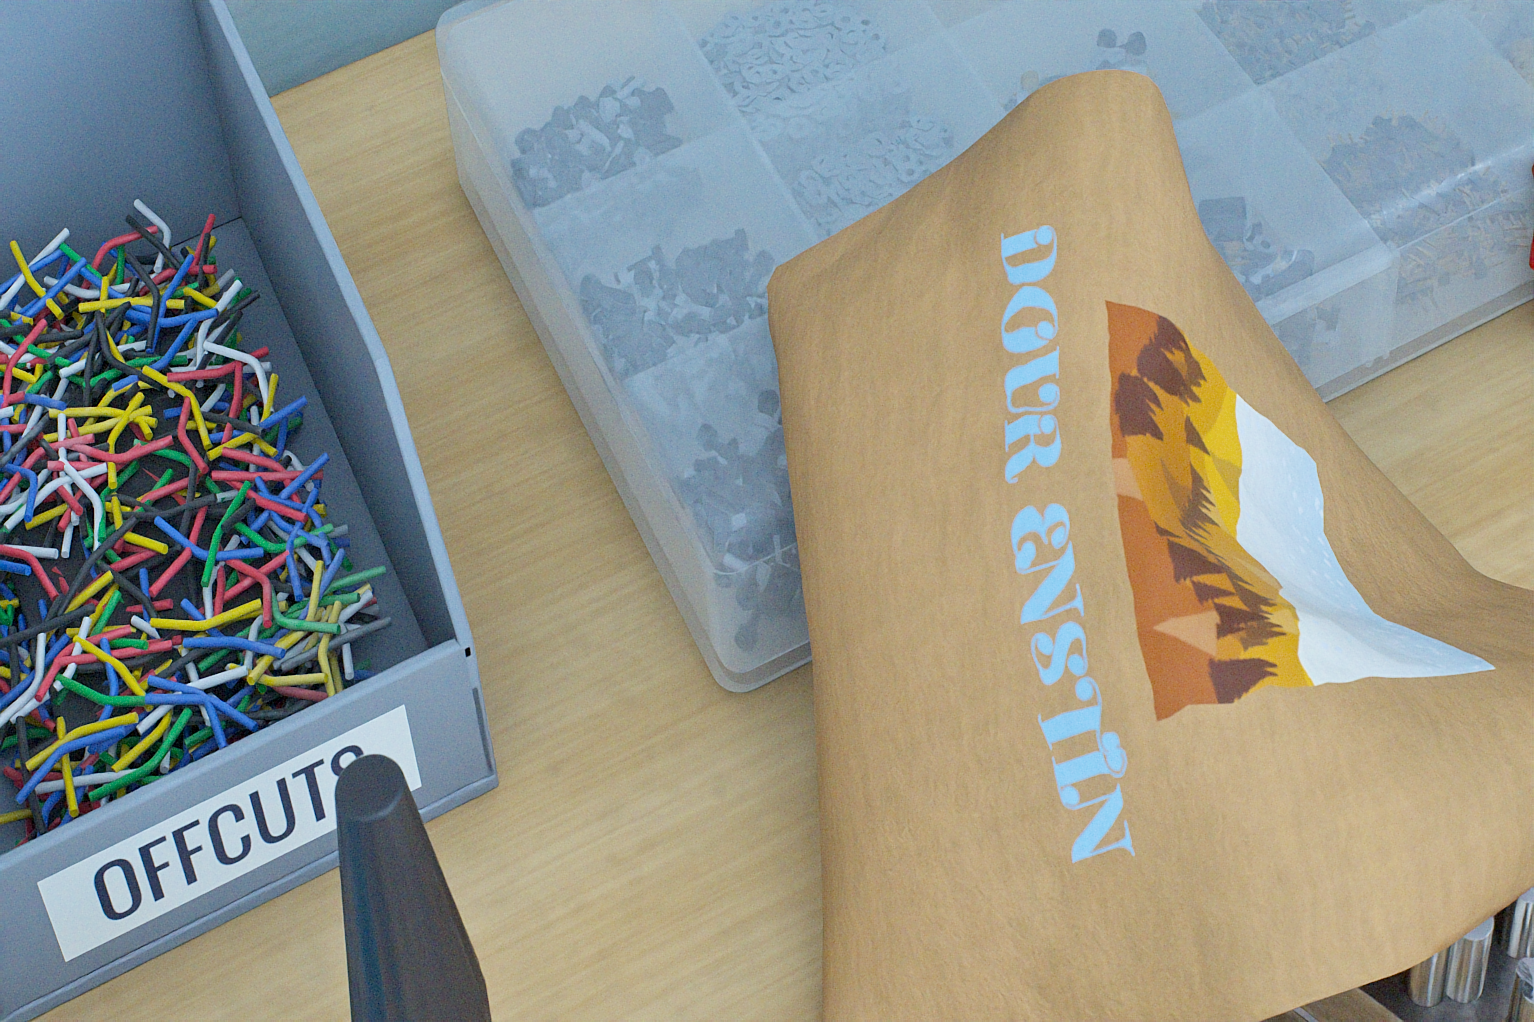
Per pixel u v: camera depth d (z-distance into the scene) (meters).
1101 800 0.448
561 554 0.579
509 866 0.531
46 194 0.616
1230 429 0.491
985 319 0.482
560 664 0.561
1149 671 0.448
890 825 0.473
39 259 0.604
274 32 0.694
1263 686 0.443
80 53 0.600
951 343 0.484
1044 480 0.463
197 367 0.580
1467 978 0.454
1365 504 0.522
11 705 0.527
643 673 0.558
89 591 0.548
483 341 0.619
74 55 0.599
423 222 0.645
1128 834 0.445
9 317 0.595
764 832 0.532
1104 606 0.453
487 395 0.609
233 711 0.524
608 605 0.570
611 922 0.522
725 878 0.526
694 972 0.514
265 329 0.621
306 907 0.529
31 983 0.512
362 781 0.392
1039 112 0.496
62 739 0.523
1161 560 0.452
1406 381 0.591
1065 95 0.494
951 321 0.486
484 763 0.537
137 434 0.577
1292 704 0.443
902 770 0.471
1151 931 0.443
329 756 0.515
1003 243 0.485
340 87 0.677
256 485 0.559
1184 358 0.478
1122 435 0.463
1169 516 0.462
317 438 0.599
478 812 0.540
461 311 0.626
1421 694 0.449
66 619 0.539
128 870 0.507
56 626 0.539
